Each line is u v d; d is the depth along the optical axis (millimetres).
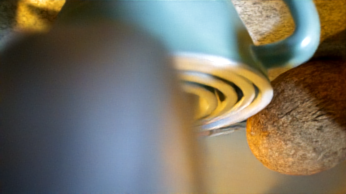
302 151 218
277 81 247
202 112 138
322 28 204
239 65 90
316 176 413
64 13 107
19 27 179
